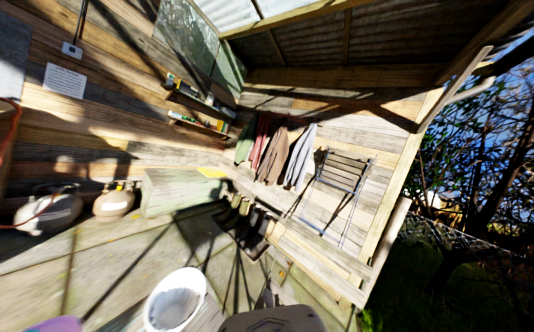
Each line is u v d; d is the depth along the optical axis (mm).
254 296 901
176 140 1545
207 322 275
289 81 1590
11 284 616
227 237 1332
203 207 1686
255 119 1714
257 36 1402
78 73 901
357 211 1043
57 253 778
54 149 919
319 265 568
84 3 841
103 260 818
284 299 570
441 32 770
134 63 1093
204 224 1402
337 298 1042
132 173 1309
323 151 1254
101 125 1054
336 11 893
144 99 1211
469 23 700
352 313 499
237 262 1103
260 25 1145
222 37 1519
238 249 1234
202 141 1824
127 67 1069
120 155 1200
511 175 1196
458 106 1511
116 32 973
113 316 624
